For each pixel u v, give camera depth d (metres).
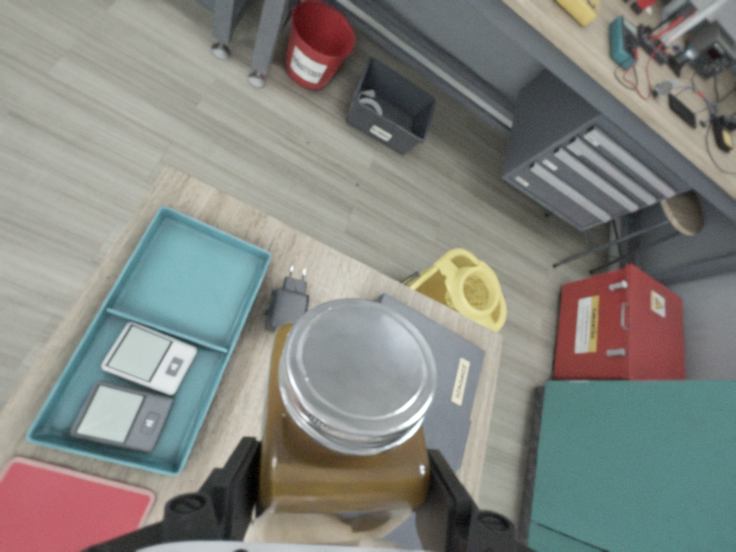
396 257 1.771
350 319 0.137
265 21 1.403
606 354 1.759
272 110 1.690
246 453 0.130
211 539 0.089
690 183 1.455
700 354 1.805
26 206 1.212
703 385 1.250
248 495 0.131
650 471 1.275
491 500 1.656
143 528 0.099
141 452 0.448
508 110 2.125
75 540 0.404
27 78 1.307
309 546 0.080
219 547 0.077
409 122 2.026
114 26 1.483
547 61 1.222
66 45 1.389
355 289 0.628
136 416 0.438
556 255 2.267
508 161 1.785
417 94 1.915
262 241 0.581
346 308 0.141
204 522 0.095
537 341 2.019
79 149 1.319
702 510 1.119
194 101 1.544
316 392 0.114
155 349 0.463
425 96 1.915
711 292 1.880
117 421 0.429
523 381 1.907
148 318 0.486
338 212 1.700
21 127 1.262
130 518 0.428
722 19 1.533
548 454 1.625
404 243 1.812
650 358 1.716
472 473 0.633
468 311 1.293
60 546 0.398
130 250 0.501
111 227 1.300
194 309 0.512
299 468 0.121
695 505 1.137
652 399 1.365
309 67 1.657
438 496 0.124
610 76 1.209
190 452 0.472
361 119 1.792
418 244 1.846
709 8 1.347
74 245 1.240
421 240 1.860
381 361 0.128
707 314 1.853
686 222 1.764
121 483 0.434
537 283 2.134
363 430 0.109
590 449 1.480
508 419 1.807
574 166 1.566
